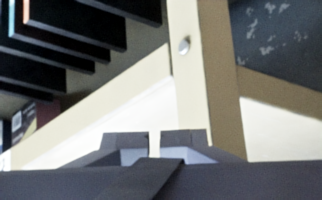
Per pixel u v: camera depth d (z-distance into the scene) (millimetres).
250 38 1033
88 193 160
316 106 562
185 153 208
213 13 472
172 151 208
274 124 557
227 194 156
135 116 525
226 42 470
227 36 473
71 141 560
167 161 171
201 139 211
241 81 515
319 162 170
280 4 998
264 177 163
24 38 866
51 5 858
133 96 501
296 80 944
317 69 920
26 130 1308
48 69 1006
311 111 555
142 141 212
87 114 545
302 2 966
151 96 496
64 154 584
